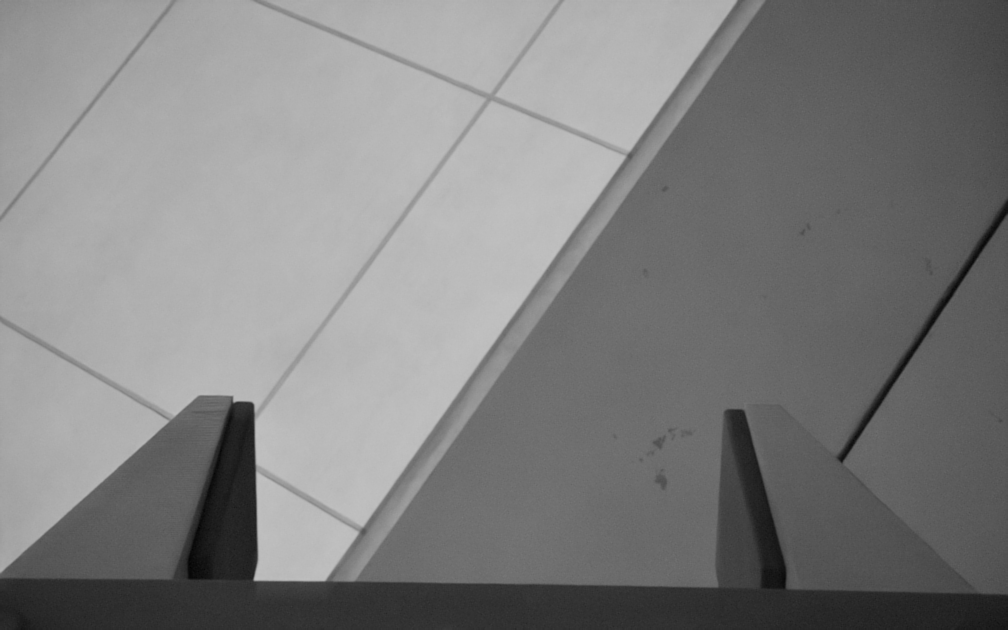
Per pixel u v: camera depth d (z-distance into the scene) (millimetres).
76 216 1035
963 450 797
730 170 898
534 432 869
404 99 996
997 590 766
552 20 987
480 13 1005
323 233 973
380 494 891
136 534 174
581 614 125
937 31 896
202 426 196
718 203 892
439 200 958
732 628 123
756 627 124
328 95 1014
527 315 914
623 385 865
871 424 816
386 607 125
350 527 888
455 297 928
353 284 952
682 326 869
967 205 849
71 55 1092
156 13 1085
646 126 936
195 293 983
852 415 821
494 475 866
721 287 871
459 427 898
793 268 863
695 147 911
